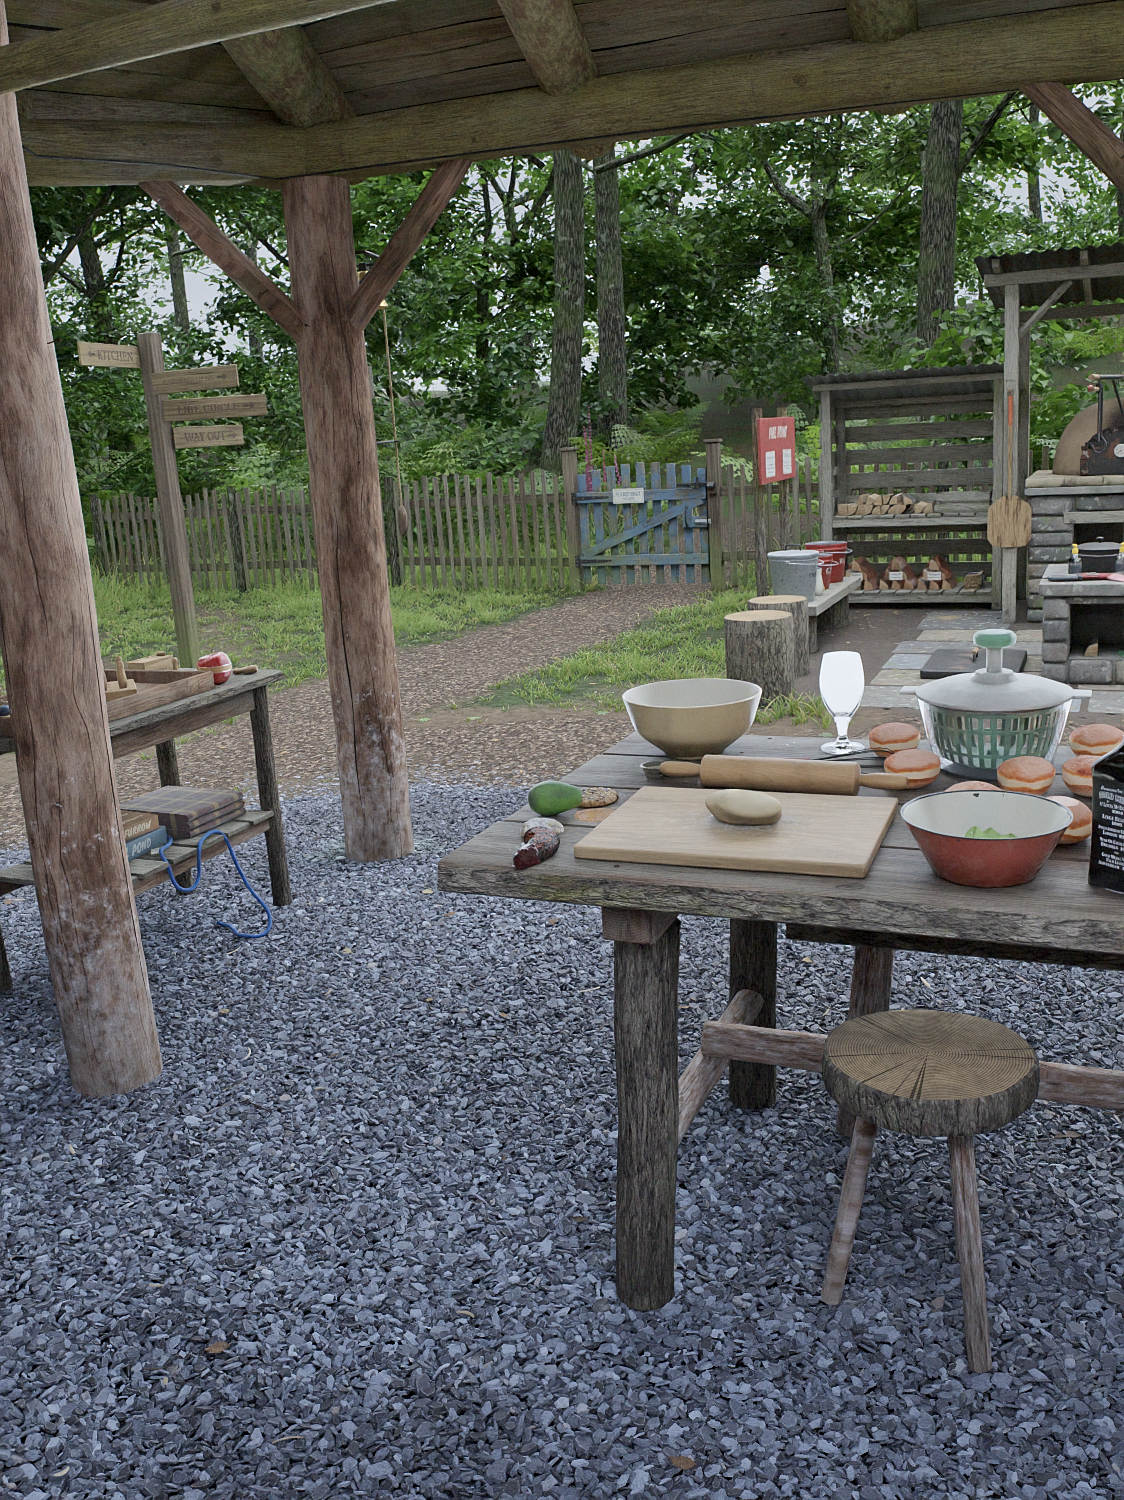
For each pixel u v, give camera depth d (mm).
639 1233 1961
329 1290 2123
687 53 3675
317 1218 2293
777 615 6115
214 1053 2951
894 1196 2240
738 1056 2202
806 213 25642
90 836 2672
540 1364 1888
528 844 1851
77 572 2588
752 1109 2562
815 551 7382
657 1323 1958
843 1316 1952
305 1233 2242
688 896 1726
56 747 2608
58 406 2534
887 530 9237
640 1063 1898
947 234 14583
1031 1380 1787
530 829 1915
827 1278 1971
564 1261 2125
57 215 21026
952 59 3003
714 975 3222
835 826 1852
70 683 2599
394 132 3616
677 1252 2128
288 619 10428
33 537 2513
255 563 12184
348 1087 2796
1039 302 8443
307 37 3490
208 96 3853
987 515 8446
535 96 3443
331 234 3797
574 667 7479
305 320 3858
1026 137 25509
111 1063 2772
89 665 2632
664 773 2188
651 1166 1936
